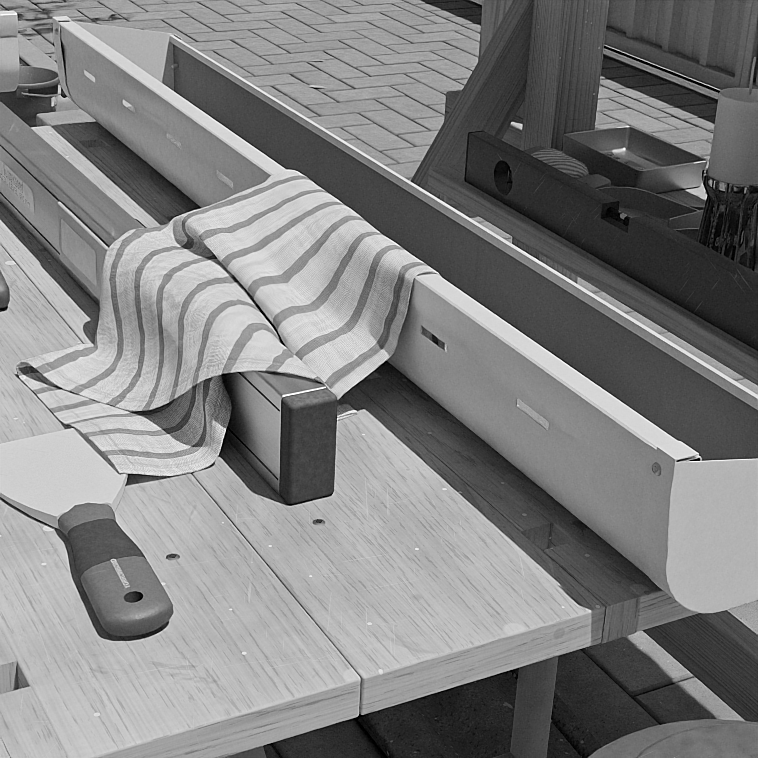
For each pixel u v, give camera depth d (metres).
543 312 0.952
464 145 1.996
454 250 1.037
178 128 1.144
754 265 1.598
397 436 0.872
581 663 2.020
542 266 0.938
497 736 1.796
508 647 0.704
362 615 0.709
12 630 0.686
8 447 0.831
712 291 1.474
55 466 0.810
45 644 0.678
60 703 0.641
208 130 1.092
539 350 0.771
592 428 0.723
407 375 0.904
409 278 0.857
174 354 0.870
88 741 0.620
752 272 1.445
